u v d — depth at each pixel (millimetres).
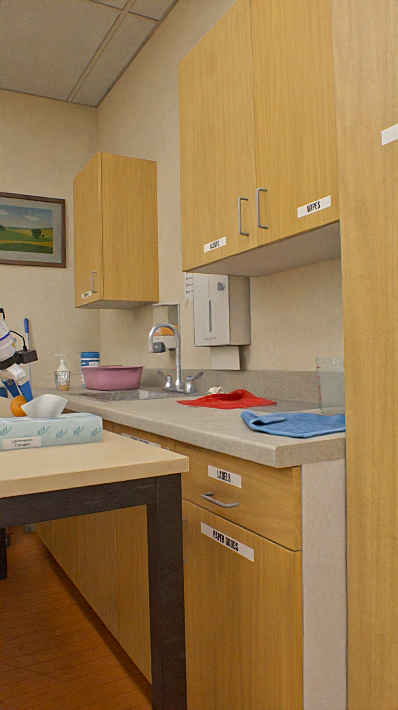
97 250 2664
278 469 946
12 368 1502
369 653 912
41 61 3055
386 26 852
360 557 931
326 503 945
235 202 1540
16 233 3387
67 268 3559
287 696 928
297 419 1220
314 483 932
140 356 3039
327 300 1678
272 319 1935
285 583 931
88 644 1889
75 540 2147
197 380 2406
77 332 3587
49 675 1695
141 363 3027
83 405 1863
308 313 1760
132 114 3092
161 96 2736
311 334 1748
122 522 1655
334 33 960
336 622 955
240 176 1515
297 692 911
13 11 2581
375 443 899
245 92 1482
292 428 1065
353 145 928
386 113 860
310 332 1753
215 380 2265
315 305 1728
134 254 2733
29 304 3433
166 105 2685
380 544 890
